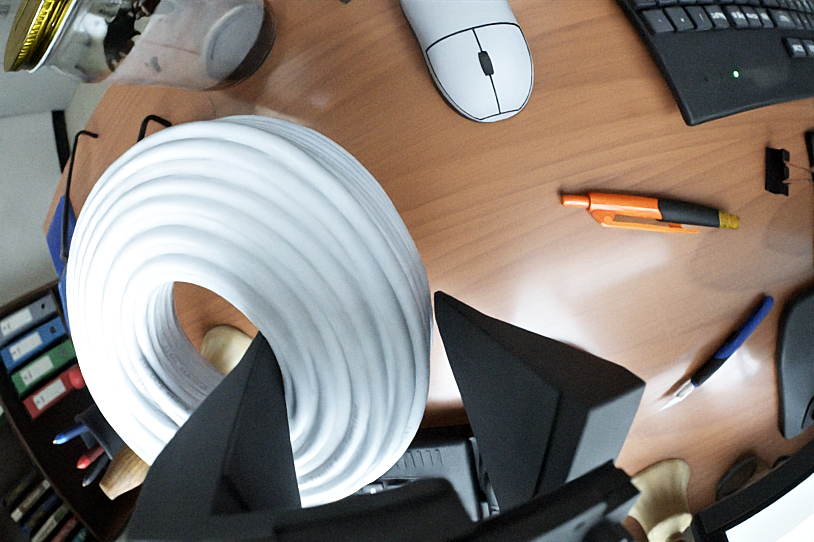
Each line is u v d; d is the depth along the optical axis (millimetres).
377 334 94
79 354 102
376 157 180
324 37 152
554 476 71
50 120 875
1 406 494
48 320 797
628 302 182
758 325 160
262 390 84
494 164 169
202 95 177
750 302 156
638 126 140
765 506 96
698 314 172
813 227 113
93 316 91
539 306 196
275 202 79
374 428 106
